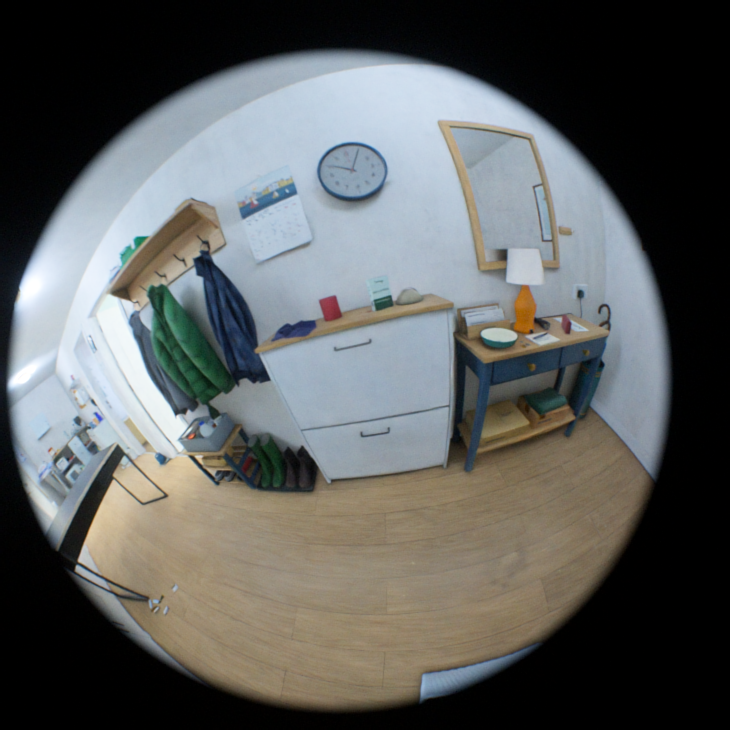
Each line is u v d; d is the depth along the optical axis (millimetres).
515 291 770
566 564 322
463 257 744
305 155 561
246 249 816
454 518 839
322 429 1025
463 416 1212
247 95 290
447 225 680
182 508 1288
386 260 808
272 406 1309
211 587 697
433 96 285
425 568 670
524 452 959
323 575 762
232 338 903
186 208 553
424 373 808
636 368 412
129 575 618
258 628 499
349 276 863
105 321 1250
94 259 751
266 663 320
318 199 683
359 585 682
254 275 886
